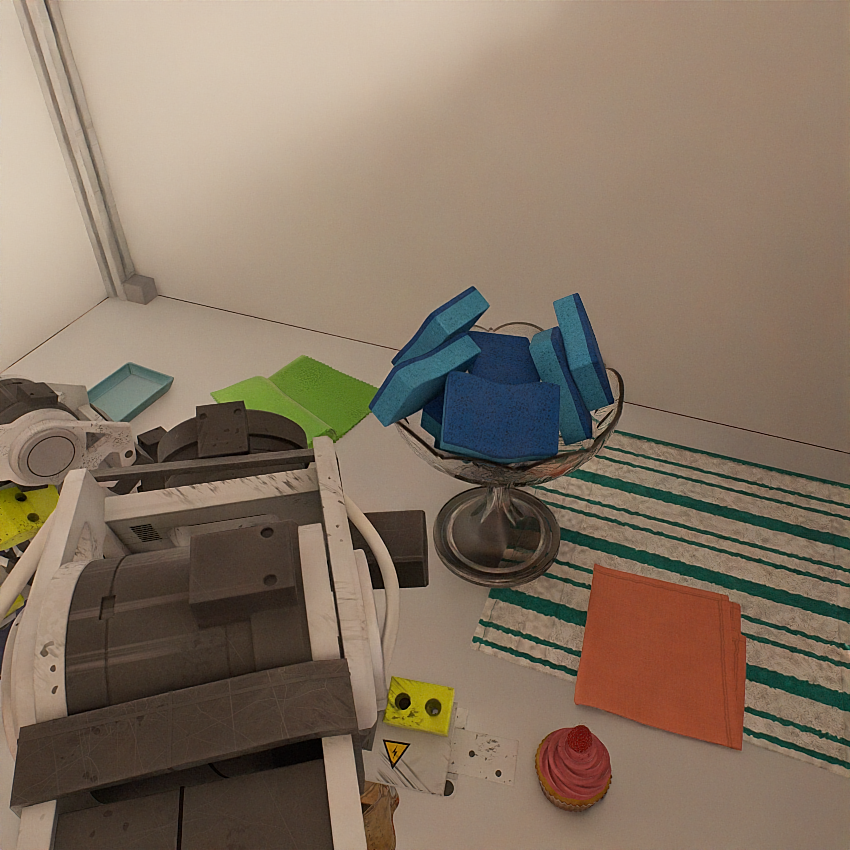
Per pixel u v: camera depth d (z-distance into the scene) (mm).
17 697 150
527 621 746
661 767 636
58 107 1039
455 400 605
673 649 717
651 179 831
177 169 1070
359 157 949
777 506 875
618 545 825
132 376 1061
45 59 987
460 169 909
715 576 793
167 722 141
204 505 219
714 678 694
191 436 274
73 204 1126
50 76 1001
